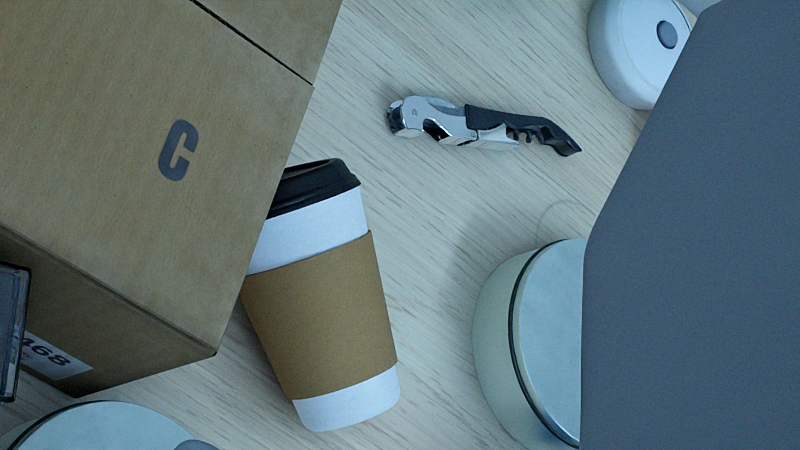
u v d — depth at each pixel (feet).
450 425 2.424
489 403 2.481
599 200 2.770
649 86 2.824
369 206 2.421
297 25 1.938
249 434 2.182
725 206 0.261
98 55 1.741
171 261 1.742
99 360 1.875
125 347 1.819
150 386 2.098
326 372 2.112
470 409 2.458
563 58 2.796
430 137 2.539
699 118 0.297
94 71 1.733
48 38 1.705
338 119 2.422
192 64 1.819
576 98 2.794
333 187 2.099
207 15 1.849
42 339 1.866
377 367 2.135
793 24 0.299
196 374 2.149
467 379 2.469
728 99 0.294
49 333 1.845
